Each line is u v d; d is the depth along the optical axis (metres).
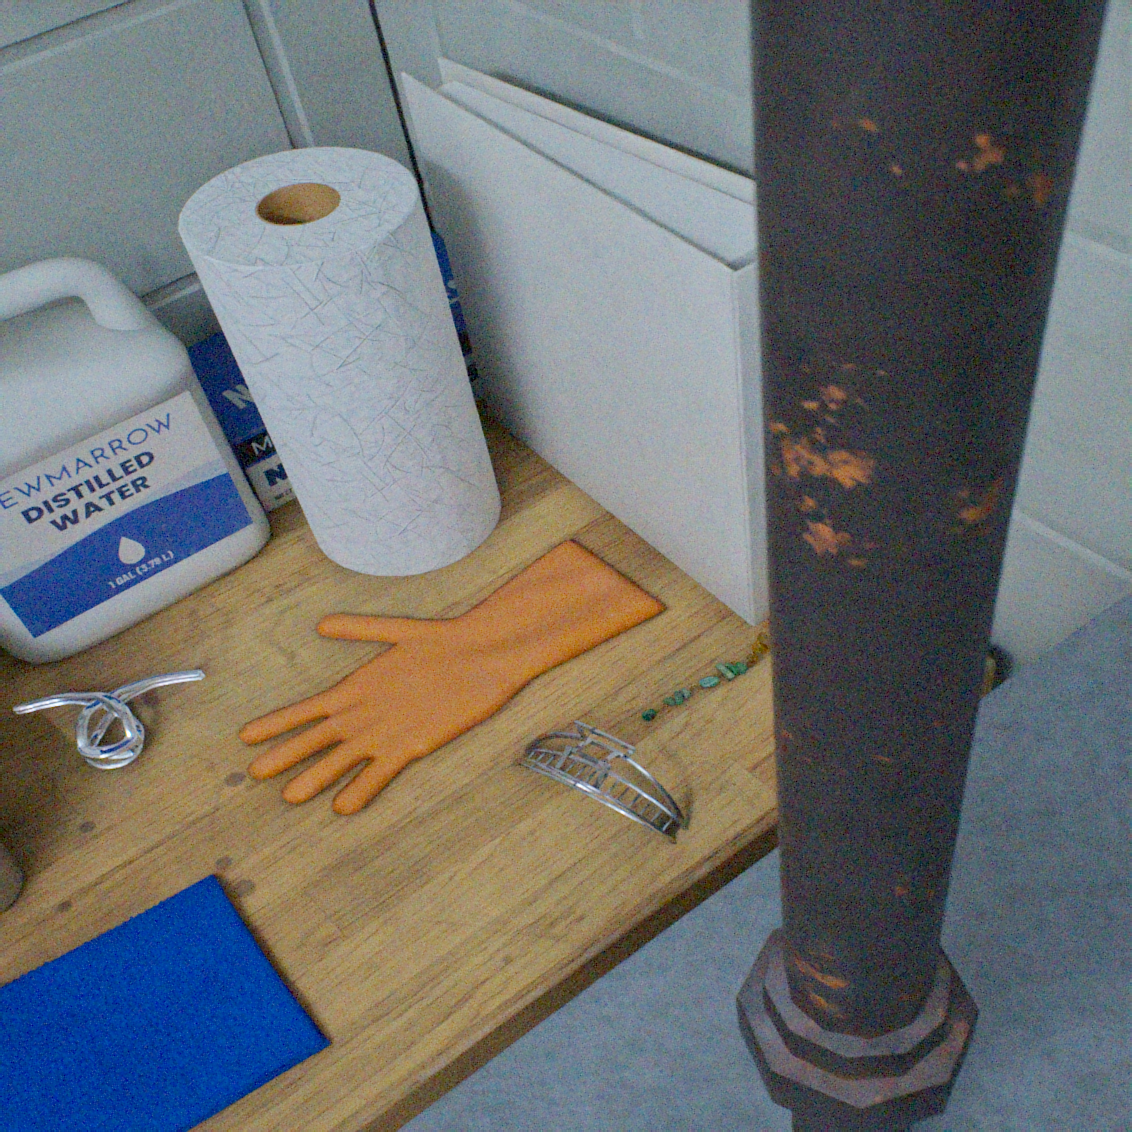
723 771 0.813
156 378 0.828
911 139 0.147
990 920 0.528
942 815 0.269
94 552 0.876
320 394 0.811
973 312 0.166
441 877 0.784
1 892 0.785
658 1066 0.502
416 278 0.786
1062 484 0.739
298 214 0.807
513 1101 0.499
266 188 0.793
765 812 0.792
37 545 0.847
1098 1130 0.474
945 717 0.240
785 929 0.339
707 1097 0.493
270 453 0.971
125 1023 0.738
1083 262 0.635
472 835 0.800
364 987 0.743
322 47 0.967
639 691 0.859
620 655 0.880
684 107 0.781
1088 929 0.522
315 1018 0.734
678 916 0.783
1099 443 0.699
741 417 0.737
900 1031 0.353
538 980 0.736
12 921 0.793
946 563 0.205
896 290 0.163
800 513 0.203
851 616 0.215
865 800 0.259
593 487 0.967
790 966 0.343
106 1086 0.716
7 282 0.789
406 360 0.810
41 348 0.819
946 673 0.229
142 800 0.841
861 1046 0.352
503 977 0.739
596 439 0.913
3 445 0.794
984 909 0.531
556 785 0.818
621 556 0.939
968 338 0.169
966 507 0.196
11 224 0.910
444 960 0.749
